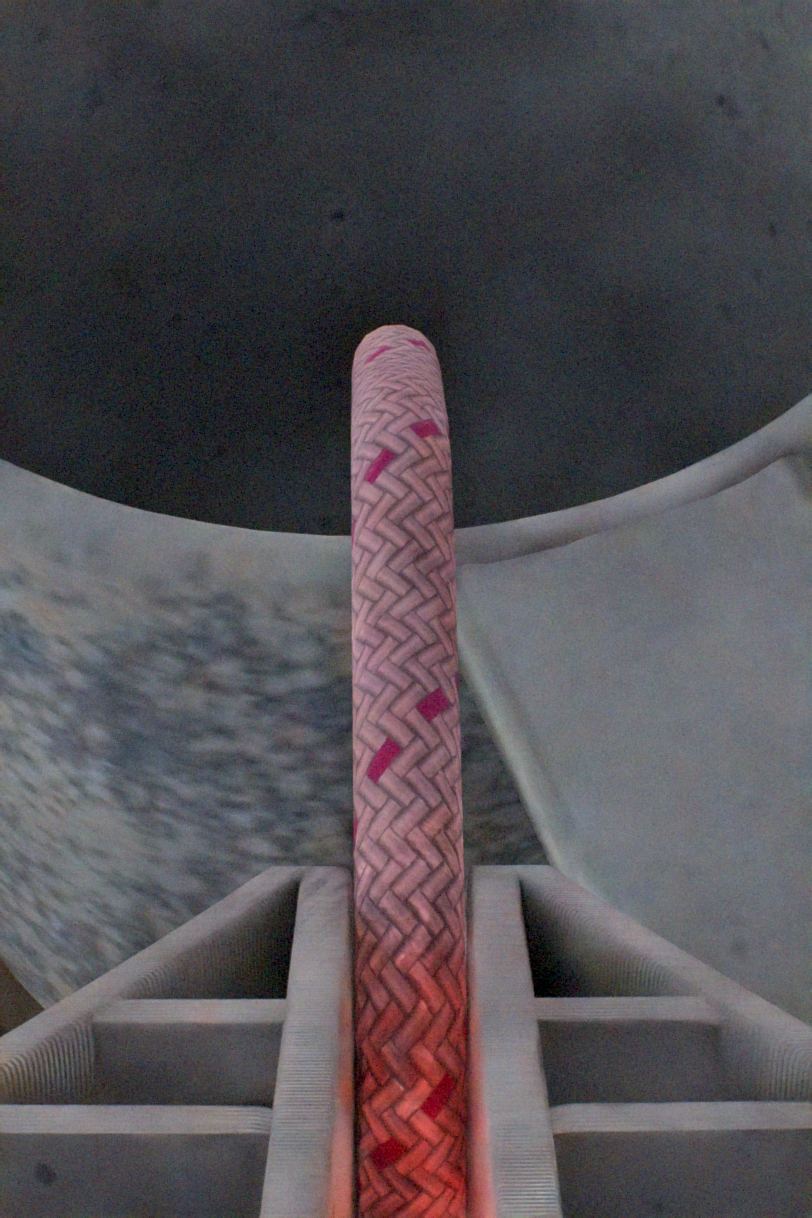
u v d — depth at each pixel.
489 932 0.138
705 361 0.260
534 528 0.182
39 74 0.245
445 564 0.154
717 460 0.185
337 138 0.262
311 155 0.263
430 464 0.158
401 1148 0.143
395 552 0.153
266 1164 0.112
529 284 0.269
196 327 0.273
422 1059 0.142
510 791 0.203
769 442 0.186
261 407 0.283
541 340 0.273
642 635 0.179
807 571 0.182
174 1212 0.115
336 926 0.139
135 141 0.256
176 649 0.188
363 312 0.276
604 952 0.138
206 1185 0.115
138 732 0.198
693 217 0.252
